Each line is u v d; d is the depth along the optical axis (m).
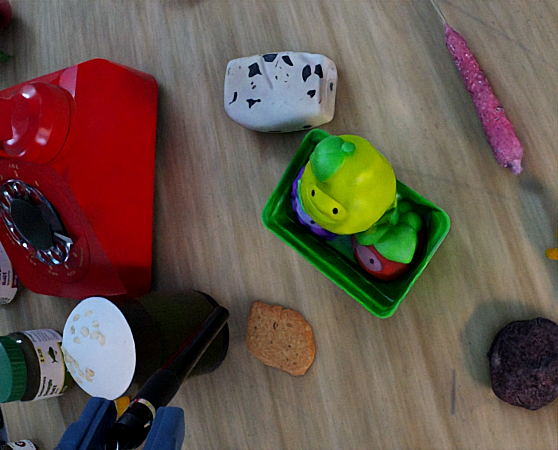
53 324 0.577
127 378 0.361
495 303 0.346
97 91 0.445
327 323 0.409
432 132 0.373
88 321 0.367
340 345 0.403
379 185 0.301
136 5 0.533
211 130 0.473
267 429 0.431
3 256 0.584
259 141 0.447
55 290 0.530
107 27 0.554
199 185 0.477
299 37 0.432
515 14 0.342
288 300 0.427
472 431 0.347
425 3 0.377
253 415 0.439
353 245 0.360
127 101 0.470
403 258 0.328
